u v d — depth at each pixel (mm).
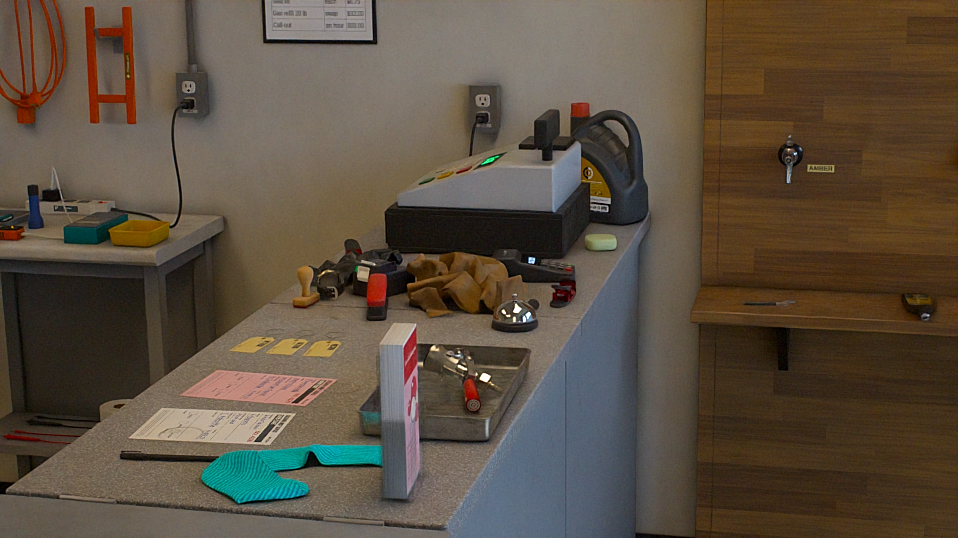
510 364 2640
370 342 2814
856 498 3813
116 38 4092
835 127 3618
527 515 2678
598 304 3138
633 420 3963
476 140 3956
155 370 3911
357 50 3973
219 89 4083
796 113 3631
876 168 3618
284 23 3993
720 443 3860
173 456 2247
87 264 3889
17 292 4294
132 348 4253
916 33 3529
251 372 2651
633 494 4025
